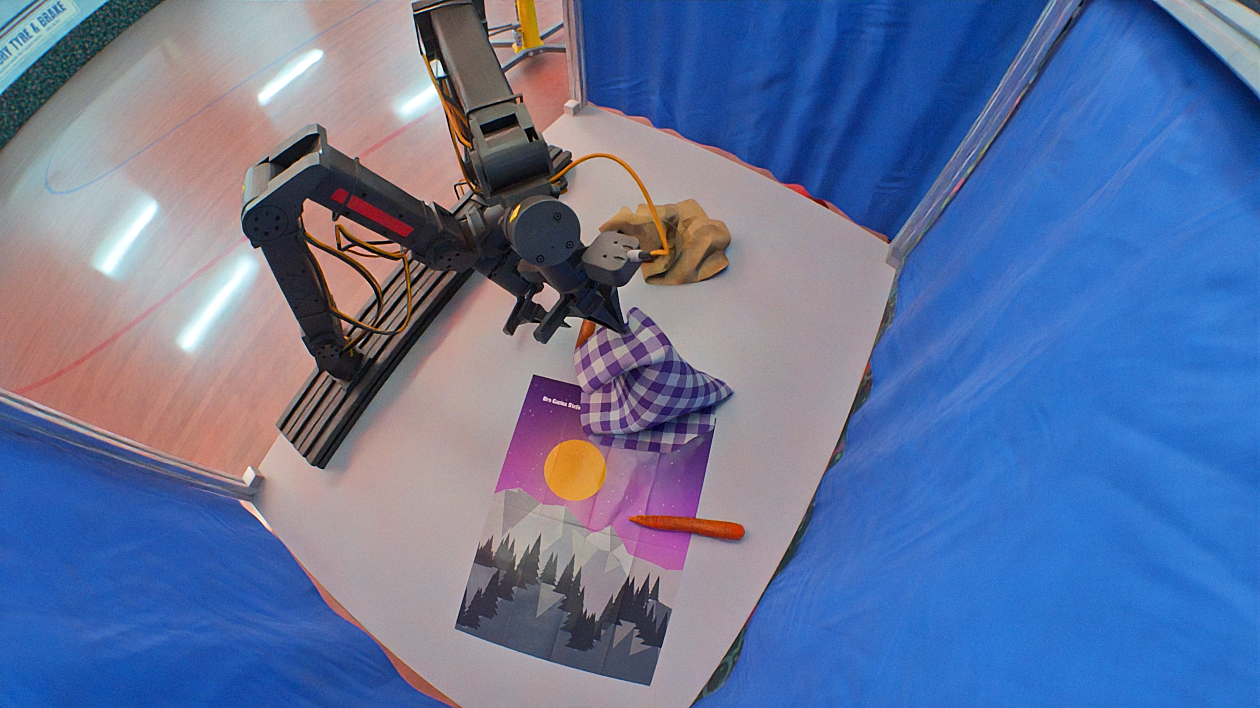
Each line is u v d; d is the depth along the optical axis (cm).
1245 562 5.3
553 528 64.0
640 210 85.3
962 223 56.7
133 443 40.0
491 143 40.1
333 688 39.6
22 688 9.4
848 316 76.8
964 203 56.8
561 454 68.4
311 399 68.3
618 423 66.8
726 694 50.3
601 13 76.8
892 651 25.6
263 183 36.0
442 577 61.0
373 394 71.8
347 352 65.8
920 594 26.6
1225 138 9.4
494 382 73.2
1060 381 22.0
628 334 57.5
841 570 42.9
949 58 46.5
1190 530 8.3
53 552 19.6
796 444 68.0
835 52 58.5
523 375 73.6
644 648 56.7
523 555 62.5
